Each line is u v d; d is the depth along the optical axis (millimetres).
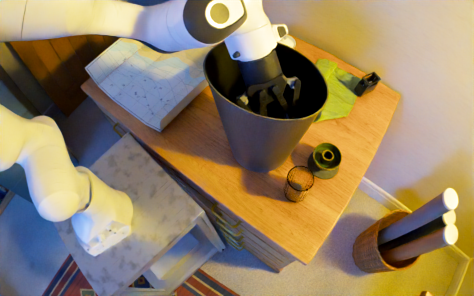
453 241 634
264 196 715
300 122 481
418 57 695
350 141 774
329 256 1357
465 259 1124
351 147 764
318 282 1296
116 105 896
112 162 844
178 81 921
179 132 823
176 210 759
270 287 1308
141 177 813
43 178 396
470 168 790
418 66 720
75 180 455
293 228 670
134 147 864
